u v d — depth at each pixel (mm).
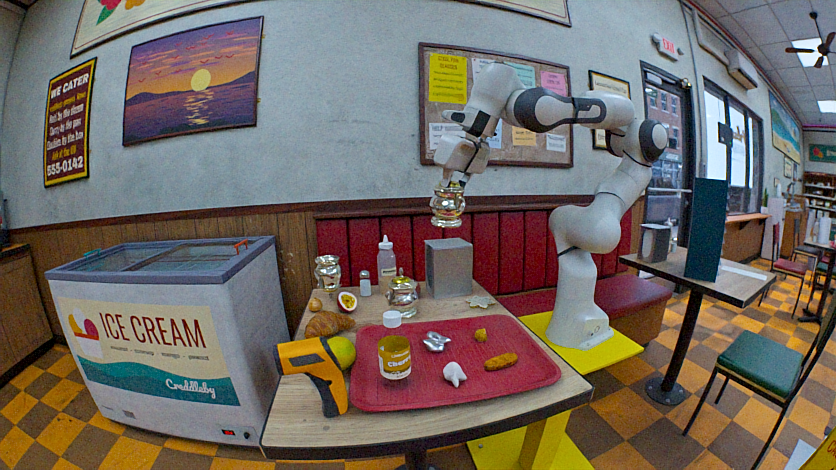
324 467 914
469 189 1609
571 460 879
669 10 1765
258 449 942
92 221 1112
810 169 3563
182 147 1228
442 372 544
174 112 1170
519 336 652
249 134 1311
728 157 2358
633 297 1425
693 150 2053
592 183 1791
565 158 1697
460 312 819
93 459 481
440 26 1421
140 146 1153
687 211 2188
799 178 3589
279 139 1352
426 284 996
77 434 538
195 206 1298
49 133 880
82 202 1072
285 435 360
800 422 427
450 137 615
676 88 1958
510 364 549
